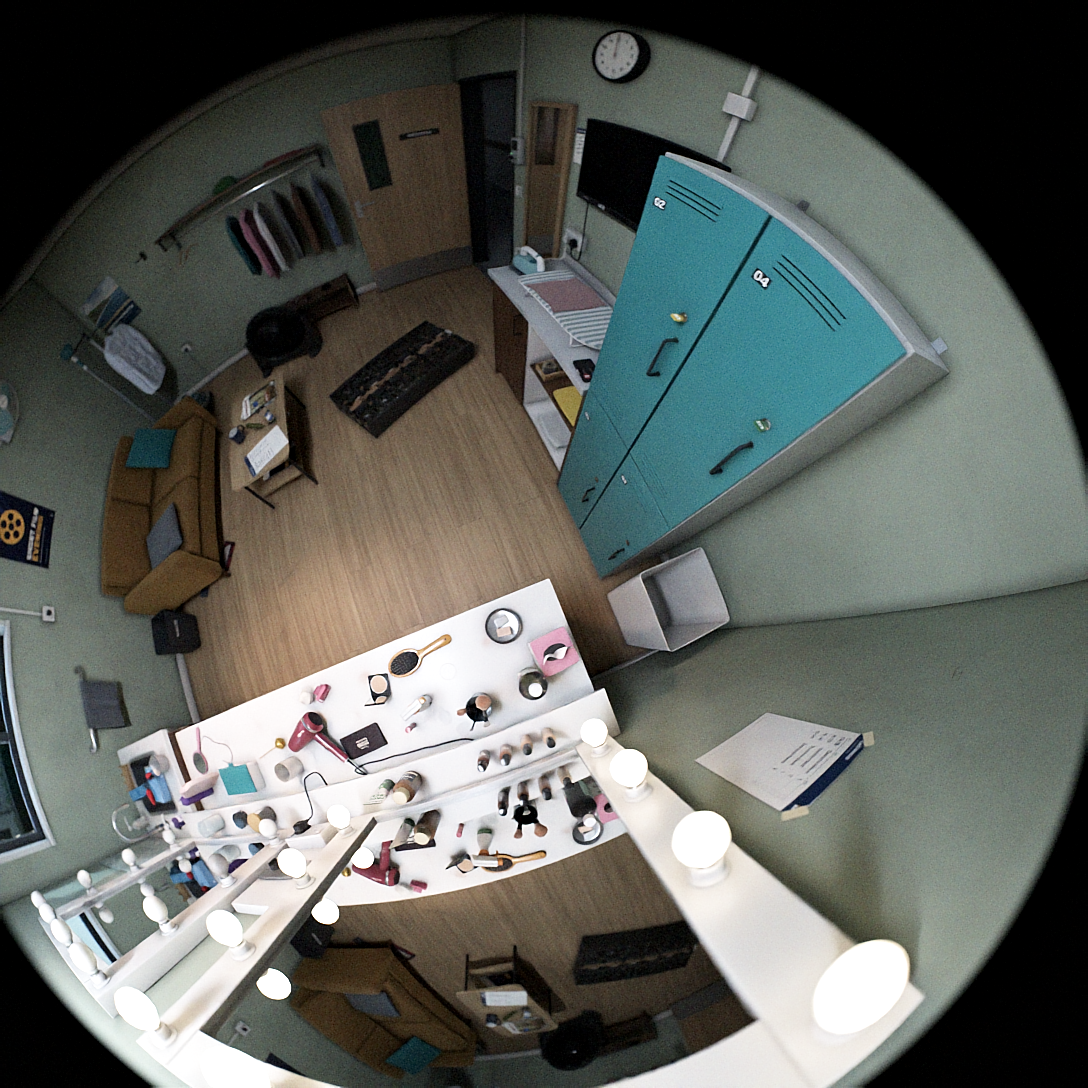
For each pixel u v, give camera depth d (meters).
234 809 0.868
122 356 0.850
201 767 1.016
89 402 0.841
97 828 0.564
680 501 0.866
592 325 1.012
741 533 1.175
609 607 1.893
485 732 1.066
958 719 0.160
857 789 0.246
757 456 0.525
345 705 1.069
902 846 0.121
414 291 2.175
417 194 1.248
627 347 0.726
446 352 1.925
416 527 1.933
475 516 1.941
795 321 0.273
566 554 1.922
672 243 0.363
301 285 1.769
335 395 1.894
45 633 0.614
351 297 2.005
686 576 1.568
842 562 0.717
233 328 1.761
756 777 0.421
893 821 0.158
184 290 1.034
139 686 1.317
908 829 0.130
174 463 1.553
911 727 0.241
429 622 1.879
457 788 0.898
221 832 0.853
